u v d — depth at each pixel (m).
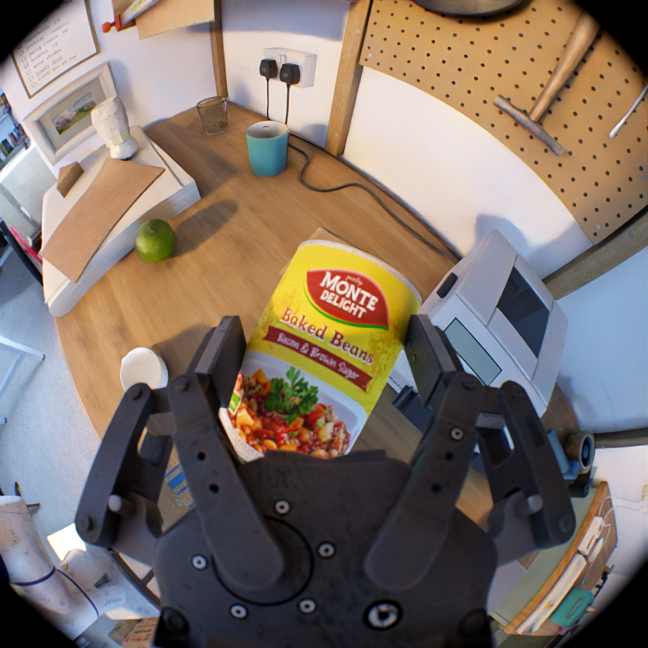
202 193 0.408
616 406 0.229
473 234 0.389
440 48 0.157
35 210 0.725
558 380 0.375
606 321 0.220
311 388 0.092
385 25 0.167
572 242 0.227
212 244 0.371
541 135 0.141
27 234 0.762
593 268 0.196
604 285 0.203
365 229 0.413
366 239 0.406
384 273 0.098
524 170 0.231
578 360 0.306
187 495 0.242
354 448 0.295
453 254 0.420
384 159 0.425
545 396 0.191
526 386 0.197
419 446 0.068
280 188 0.427
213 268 0.357
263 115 0.561
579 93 0.071
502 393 0.063
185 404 0.064
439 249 0.411
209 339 0.097
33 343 0.962
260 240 0.382
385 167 0.439
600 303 0.221
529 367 0.200
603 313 0.222
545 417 0.333
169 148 0.458
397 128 0.348
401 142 0.366
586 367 0.292
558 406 0.344
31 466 0.652
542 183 0.219
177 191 0.344
